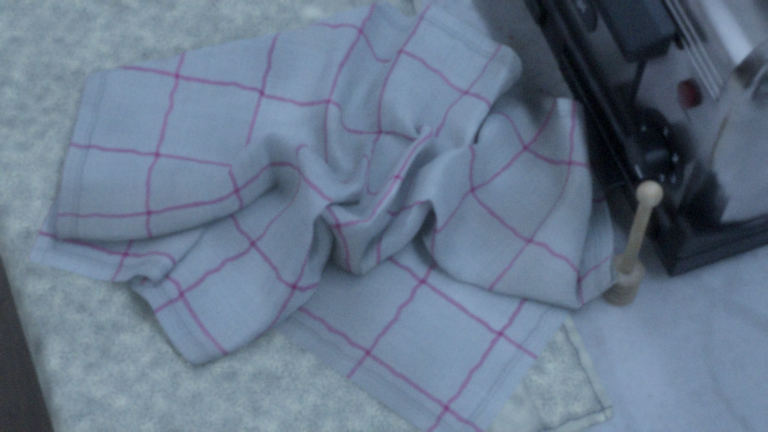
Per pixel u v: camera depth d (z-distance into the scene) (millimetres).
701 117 737
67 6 915
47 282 828
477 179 849
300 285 806
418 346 815
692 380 814
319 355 812
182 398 801
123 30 908
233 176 823
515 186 861
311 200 798
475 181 849
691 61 725
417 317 823
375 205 812
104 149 868
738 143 727
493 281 825
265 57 886
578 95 865
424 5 893
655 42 727
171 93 883
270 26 911
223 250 831
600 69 845
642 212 756
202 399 800
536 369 811
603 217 849
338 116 859
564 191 835
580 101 859
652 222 822
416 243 843
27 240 841
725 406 808
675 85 755
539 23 896
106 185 847
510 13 923
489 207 847
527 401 803
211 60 886
